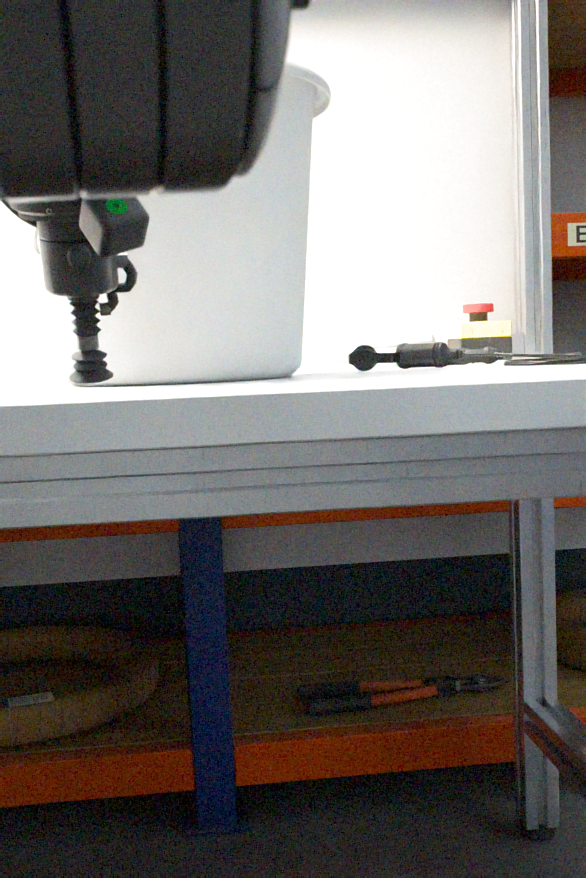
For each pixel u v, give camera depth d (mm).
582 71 2032
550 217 1364
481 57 1372
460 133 1380
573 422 644
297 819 1541
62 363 893
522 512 1385
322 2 1345
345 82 1359
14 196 208
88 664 1933
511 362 982
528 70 1340
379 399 631
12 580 2084
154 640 2078
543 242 1367
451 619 2141
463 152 1383
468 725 1547
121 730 1583
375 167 1375
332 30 1350
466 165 1386
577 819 1503
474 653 1898
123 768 1489
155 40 175
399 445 645
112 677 1645
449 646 1948
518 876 1350
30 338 1357
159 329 825
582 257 1500
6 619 2091
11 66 174
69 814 1591
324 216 1376
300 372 1092
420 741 1539
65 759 1481
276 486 643
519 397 639
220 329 833
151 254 813
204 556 1465
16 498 638
